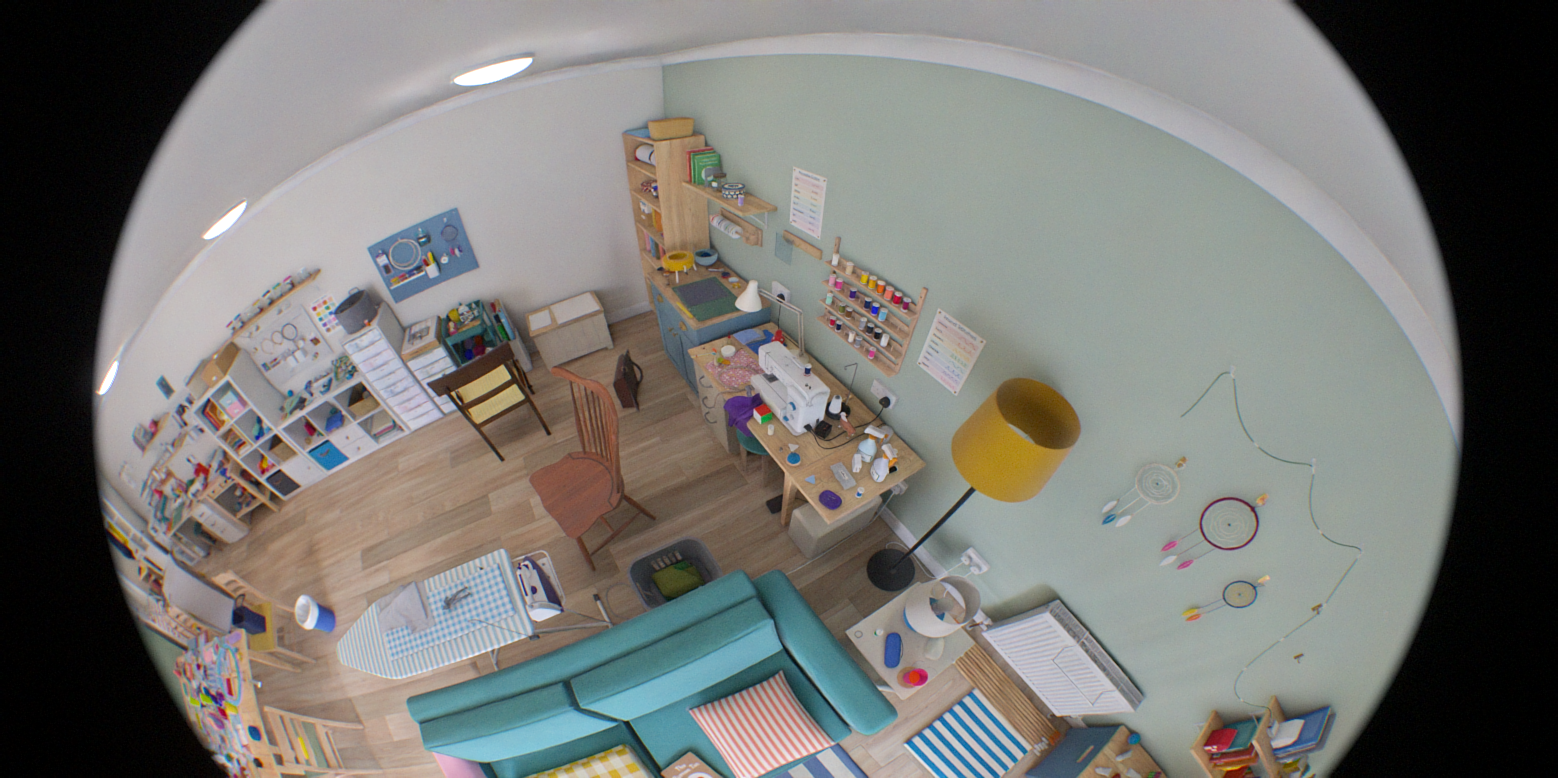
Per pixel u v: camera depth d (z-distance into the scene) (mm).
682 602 1255
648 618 1205
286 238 1196
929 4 388
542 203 2424
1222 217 448
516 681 973
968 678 1664
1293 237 301
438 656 906
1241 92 134
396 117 1165
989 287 1140
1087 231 779
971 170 969
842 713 1213
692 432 2761
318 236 1403
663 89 2206
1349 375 252
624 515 2307
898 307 1471
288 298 1454
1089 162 668
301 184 1058
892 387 1796
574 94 1919
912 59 856
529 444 2612
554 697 958
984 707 1535
